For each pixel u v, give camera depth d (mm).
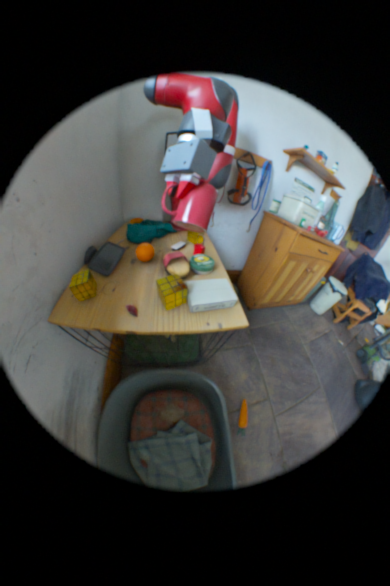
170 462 217
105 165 376
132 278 352
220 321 283
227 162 370
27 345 122
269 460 223
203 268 382
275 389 584
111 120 241
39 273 186
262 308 1129
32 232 147
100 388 373
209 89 68
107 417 272
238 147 494
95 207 410
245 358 764
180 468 197
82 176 268
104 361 473
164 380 539
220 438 356
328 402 416
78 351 313
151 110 287
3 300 80
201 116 108
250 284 1066
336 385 499
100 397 347
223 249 1051
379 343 439
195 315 288
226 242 1004
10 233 86
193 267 395
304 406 451
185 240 583
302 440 268
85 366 328
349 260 1060
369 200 459
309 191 668
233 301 298
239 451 303
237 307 319
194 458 240
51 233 213
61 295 273
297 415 416
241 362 742
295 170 565
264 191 708
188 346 737
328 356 721
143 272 378
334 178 427
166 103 102
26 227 126
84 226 366
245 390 597
